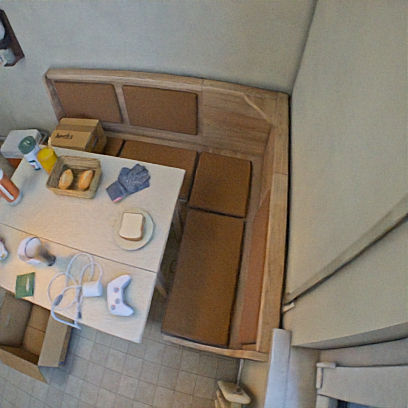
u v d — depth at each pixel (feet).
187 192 5.143
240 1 3.352
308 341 1.883
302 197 2.862
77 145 4.830
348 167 1.726
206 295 4.166
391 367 1.127
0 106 6.402
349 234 1.565
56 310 3.085
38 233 3.605
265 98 4.367
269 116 4.146
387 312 1.006
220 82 4.535
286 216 3.264
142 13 3.779
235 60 4.206
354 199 1.567
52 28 4.167
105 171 4.155
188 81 4.542
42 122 6.711
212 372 4.866
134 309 3.144
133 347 5.065
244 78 4.463
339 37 2.110
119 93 5.063
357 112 1.653
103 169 4.175
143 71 4.776
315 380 2.116
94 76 4.716
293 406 2.014
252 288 3.441
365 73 1.548
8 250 3.453
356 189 1.557
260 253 3.429
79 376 4.708
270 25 3.551
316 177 2.452
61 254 3.460
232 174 5.313
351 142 1.717
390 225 1.021
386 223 1.056
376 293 1.132
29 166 4.224
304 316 2.103
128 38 4.213
